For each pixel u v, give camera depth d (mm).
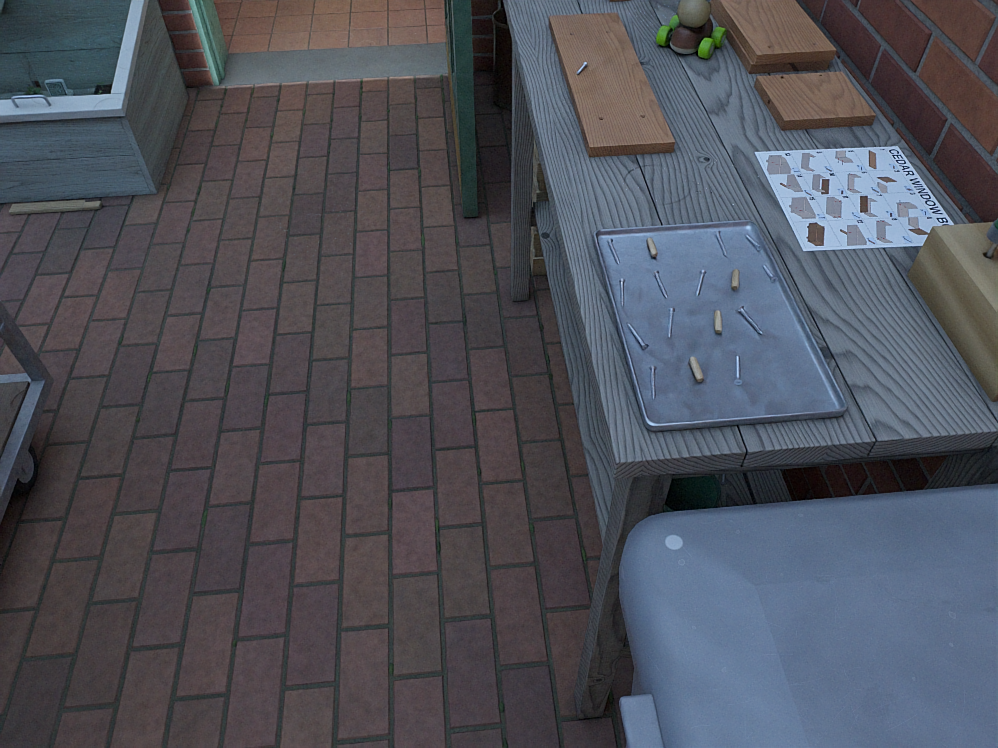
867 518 649
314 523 1654
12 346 1604
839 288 876
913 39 1100
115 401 1880
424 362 1957
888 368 796
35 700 1415
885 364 800
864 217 960
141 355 1980
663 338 822
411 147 2598
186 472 1742
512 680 1433
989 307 759
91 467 1752
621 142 1046
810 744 524
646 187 1005
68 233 2309
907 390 777
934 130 1070
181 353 1984
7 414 1618
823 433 742
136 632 1498
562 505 1678
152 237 2299
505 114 2733
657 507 850
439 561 1596
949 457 908
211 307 2096
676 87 1173
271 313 2077
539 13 1342
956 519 646
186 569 1586
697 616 593
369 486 1714
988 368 767
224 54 2981
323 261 2216
